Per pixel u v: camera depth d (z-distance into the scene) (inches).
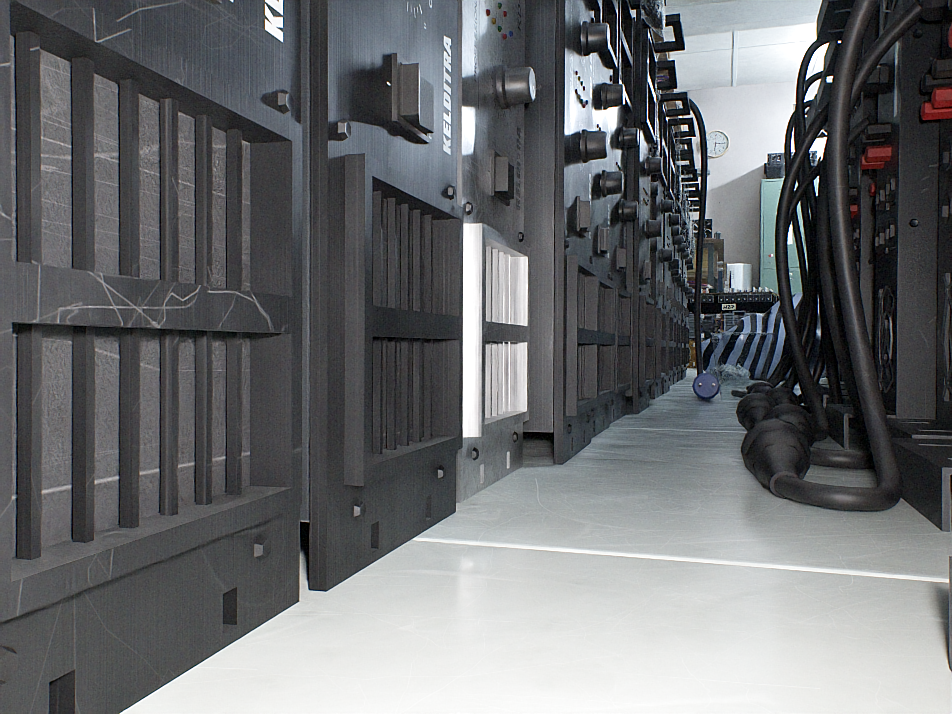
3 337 5.67
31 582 5.92
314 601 10.41
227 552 8.83
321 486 10.82
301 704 7.43
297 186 9.66
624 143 36.85
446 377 15.30
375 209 12.57
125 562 6.86
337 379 11.07
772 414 25.11
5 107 5.69
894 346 26.55
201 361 8.53
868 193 37.40
